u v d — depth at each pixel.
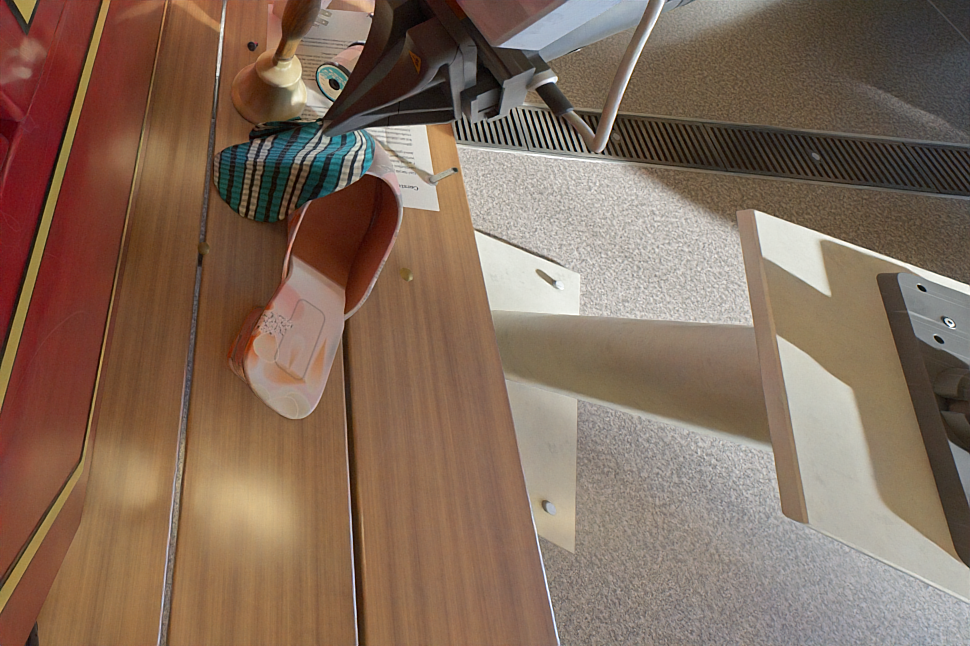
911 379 0.271
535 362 0.535
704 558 0.653
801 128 0.994
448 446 0.267
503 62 0.141
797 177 0.938
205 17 0.439
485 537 0.246
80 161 0.171
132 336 0.300
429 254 0.322
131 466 0.265
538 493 0.684
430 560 0.242
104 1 0.179
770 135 0.988
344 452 0.266
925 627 0.614
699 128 1.001
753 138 0.985
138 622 0.233
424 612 0.232
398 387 0.282
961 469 0.244
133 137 0.294
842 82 1.051
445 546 0.245
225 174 0.335
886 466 0.253
